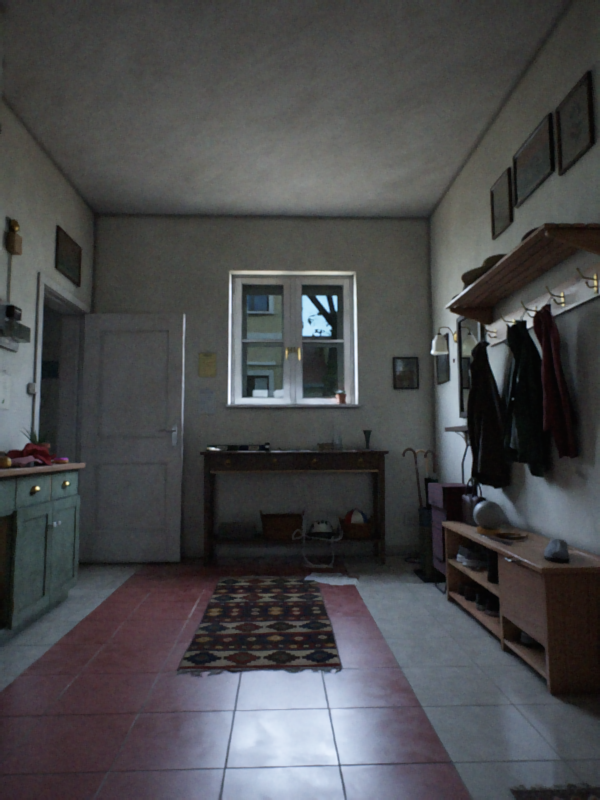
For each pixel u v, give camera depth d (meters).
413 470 4.504
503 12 2.488
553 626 1.980
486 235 3.409
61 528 3.033
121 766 1.530
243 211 4.563
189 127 3.363
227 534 4.125
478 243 3.545
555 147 2.563
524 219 2.883
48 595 2.848
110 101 3.110
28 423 3.378
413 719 1.781
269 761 1.549
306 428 4.504
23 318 3.314
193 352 4.527
